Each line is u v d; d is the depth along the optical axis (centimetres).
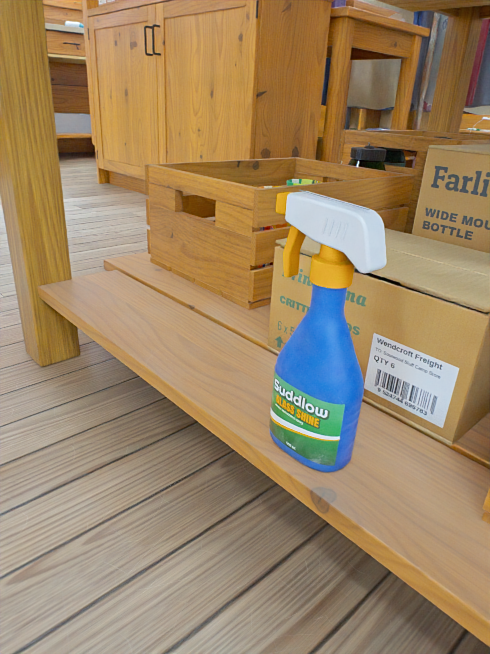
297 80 173.6
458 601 30.9
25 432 67.4
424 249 54.9
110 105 233.8
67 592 45.9
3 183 73.2
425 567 32.9
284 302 57.1
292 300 56.0
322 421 38.7
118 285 79.8
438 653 42.1
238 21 160.0
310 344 38.1
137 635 42.5
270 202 66.7
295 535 53.4
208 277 78.5
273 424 43.5
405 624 44.5
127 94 220.3
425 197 78.2
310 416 39.2
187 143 196.8
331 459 40.0
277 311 58.4
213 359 58.4
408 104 220.1
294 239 38.1
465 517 37.2
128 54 211.7
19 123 67.7
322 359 37.6
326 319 37.1
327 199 35.6
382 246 33.7
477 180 71.1
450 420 44.5
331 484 39.9
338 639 43.0
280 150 180.1
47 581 46.8
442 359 43.6
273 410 43.1
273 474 42.5
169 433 68.7
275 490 59.5
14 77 65.3
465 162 71.8
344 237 33.8
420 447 44.8
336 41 180.5
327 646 42.4
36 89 67.7
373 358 49.4
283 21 160.3
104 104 237.7
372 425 47.7
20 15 63.2
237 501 57.6
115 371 83.6
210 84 177.8
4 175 71.9
